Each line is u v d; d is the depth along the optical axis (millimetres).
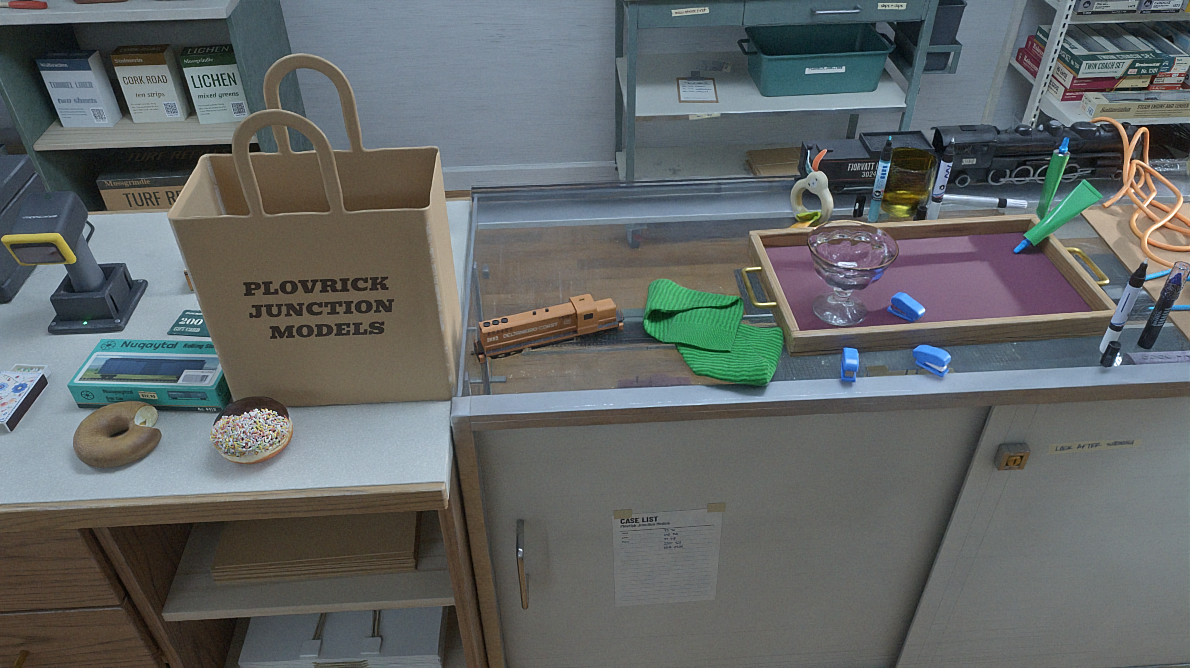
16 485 1002
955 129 1380
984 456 1154
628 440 1123
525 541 1236
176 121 2716
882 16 2509
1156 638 1460
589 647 1411
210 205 1041
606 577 1299
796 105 2694
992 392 1077
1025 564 1309
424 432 1060
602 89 3113
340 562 1199
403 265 974
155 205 2816
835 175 1385
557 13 2938
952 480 1208
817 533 1263
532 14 2936
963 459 1183
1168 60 2769
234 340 1026
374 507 1003
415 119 3142
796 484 1195
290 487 996
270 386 1072
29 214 1113
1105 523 1258
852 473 1187
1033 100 2910
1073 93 2813
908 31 2765
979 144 1369
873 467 1182
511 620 1352
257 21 2615
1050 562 1309
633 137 2697
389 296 999
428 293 999
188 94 2865
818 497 1214
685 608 1359
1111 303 1135
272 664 1339
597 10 2940
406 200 1079
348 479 1004
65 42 2810
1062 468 1178
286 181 1053
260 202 916
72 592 1089
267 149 2654
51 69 2578
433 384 1086
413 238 953
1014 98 3226
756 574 1316
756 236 1261
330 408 1093
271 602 1185
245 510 994
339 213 929
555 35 2984
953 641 1429
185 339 1198
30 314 1243
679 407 1062
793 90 2728
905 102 2693
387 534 1229
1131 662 1503
